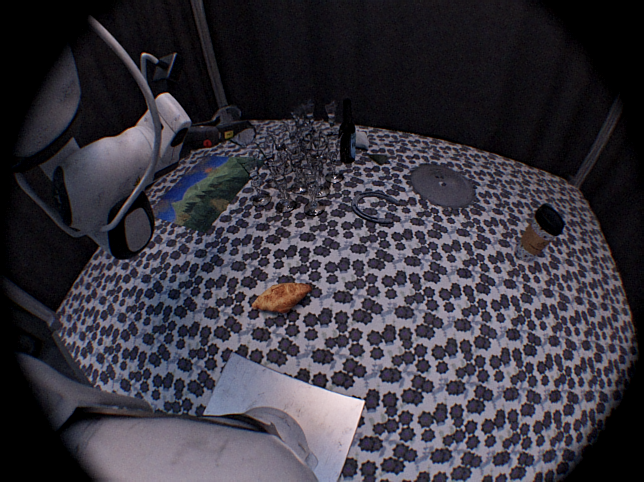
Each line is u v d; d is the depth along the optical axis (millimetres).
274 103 1030
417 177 740
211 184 789
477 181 728
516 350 384
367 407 361
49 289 448
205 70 909
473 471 254
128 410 71
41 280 416
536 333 396
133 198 213
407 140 906
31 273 378
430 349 417
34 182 352
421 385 376
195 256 592
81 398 54
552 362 347
